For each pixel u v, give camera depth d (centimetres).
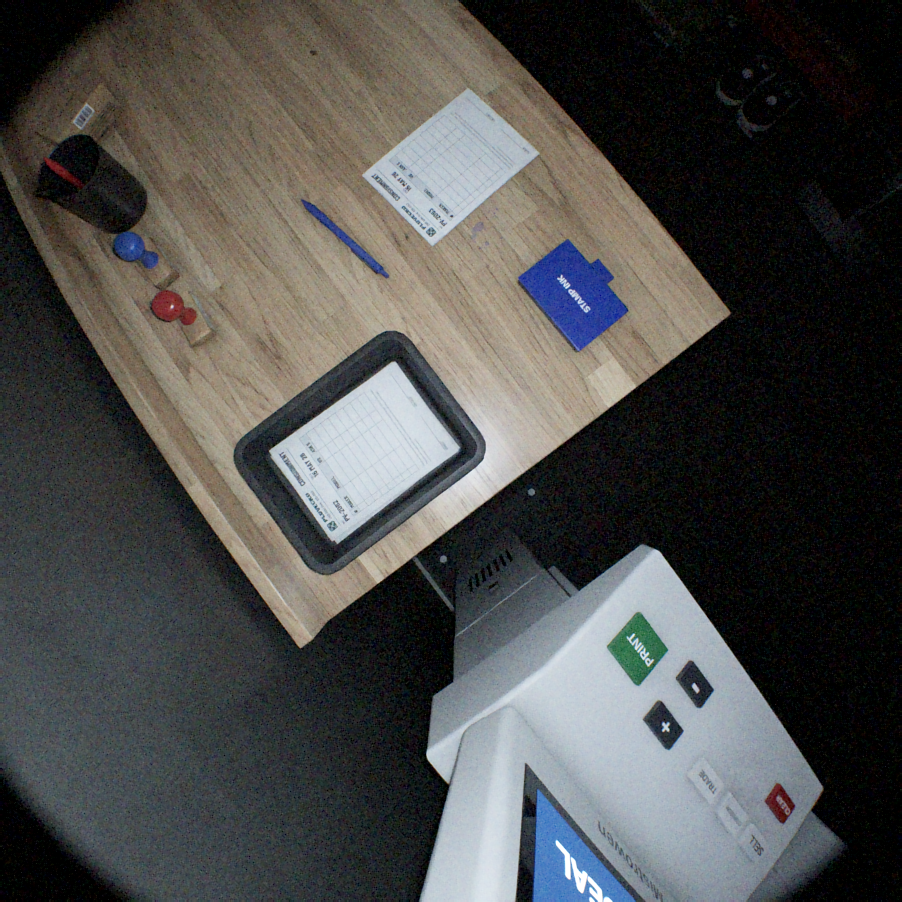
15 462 32.3
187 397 56.5
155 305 49.3
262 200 57.3
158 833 23.7
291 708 43.6
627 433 146.1
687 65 144.3
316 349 56.6
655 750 44.3
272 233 57.1
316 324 56.7
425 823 48.8
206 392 56.5
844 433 145.9
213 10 58.4
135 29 58.4
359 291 56.8
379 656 70.3
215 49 58.1
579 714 43.2
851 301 147.4
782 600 144.1
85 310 50.8
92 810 21.2
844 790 141.5
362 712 54.7
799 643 143.6
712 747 46.2
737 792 45.7
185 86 57.9
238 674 40.3
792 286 147.6
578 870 31.7
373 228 57.1
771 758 47.9
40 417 37.9
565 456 146.0
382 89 57.7
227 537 49.9
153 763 26.9
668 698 46.2
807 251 148.0
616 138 149.5
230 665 40.2
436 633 106.3
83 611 30.0
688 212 148.5
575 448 146.0
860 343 146.9
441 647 102.2
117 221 54.6
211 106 57.8
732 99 139.6
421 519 55.9
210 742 32.3
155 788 25.8
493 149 57.2
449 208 56.9
